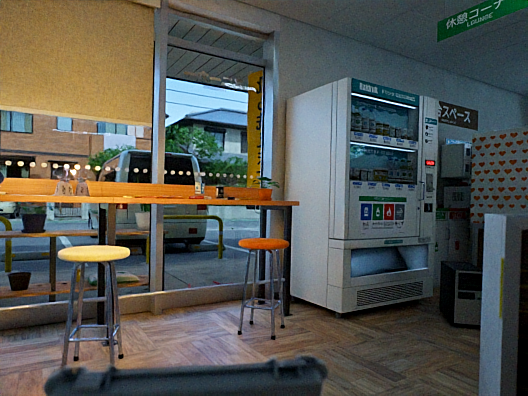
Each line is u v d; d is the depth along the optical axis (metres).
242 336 2.211
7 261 3.927
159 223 2.592
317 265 2.709
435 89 4.131
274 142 3.060
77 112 2.371
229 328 2.348
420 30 3.289
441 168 4.186
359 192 2.548
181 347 2.024
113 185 2.381
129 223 5.271
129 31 2.524
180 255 5.484
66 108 2.339
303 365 0.722
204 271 4.255
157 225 2.585
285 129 3.112
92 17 2.406
